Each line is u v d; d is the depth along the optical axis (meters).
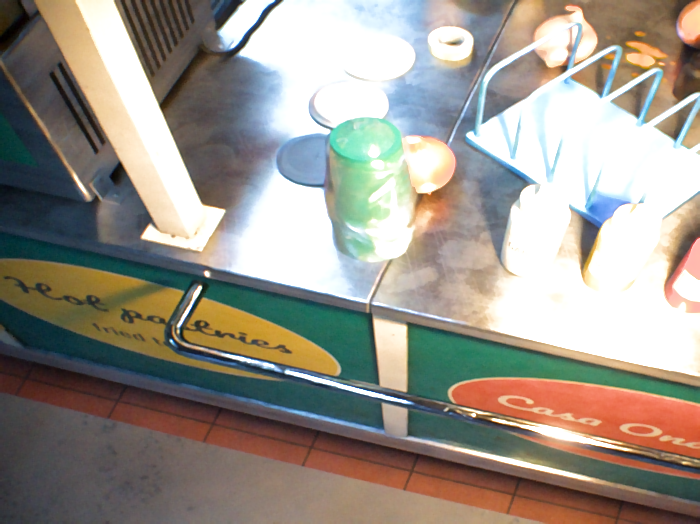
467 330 1.039
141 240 1.060
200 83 1.177
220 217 1.073
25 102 0.870
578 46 1.111
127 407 1.907
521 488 1.858
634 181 1.106
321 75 1.191
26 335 1.678
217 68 1.190
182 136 1.134
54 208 1.076
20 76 0.844
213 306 1.255
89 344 1.626
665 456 1.009
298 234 1.072
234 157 1.122
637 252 0.939
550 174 1.082
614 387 1.183
